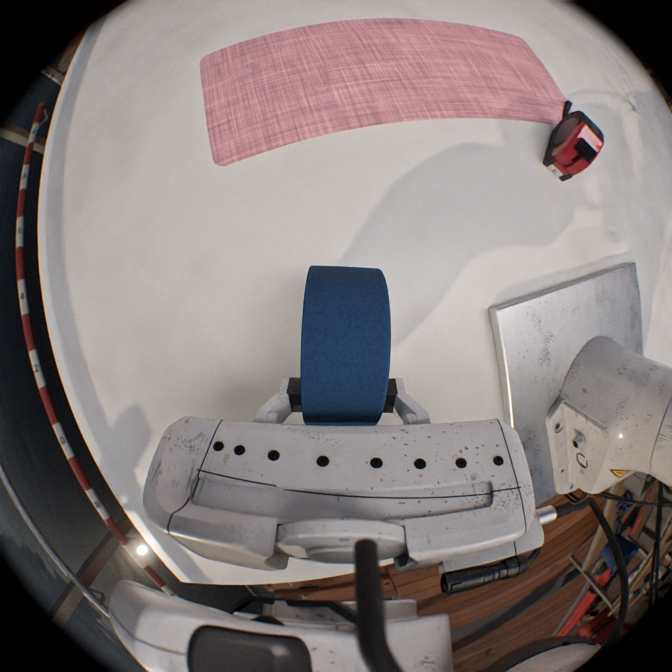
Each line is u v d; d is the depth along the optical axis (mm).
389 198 251
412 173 248
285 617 66
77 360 252
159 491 103
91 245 235
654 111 226
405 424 165
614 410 194
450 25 210
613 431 188
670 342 304
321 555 103
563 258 268
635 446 162
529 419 274
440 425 149
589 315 262
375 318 158
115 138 215
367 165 245
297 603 68
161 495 101
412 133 241
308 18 204
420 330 270
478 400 284
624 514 1087
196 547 96
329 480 123
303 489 120
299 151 239
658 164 252
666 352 306
